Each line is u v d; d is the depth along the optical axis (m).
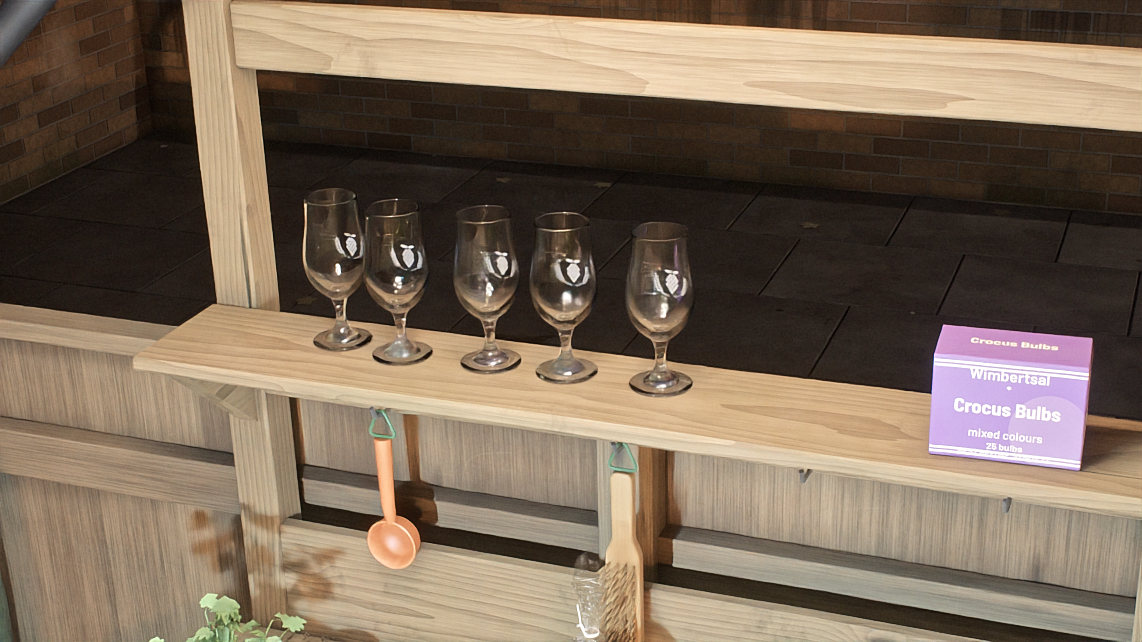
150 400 2.414
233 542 2.459
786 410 1.792
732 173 6.842
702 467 2.126
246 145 2.044
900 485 2.037
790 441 1.723
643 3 6.708
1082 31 6.146
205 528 2.471
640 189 6.769
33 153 6.978
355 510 2.301
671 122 6.857
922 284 5.721
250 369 1.930
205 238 6.364
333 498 2.307
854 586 2.062
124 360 2.407
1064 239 6.091
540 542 2.208
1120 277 5.730
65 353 2.442
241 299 2.109
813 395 1.824
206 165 2.053
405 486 2.285
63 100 7.129
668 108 6.837
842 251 6.042
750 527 2.131
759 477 2.100
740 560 2.107
